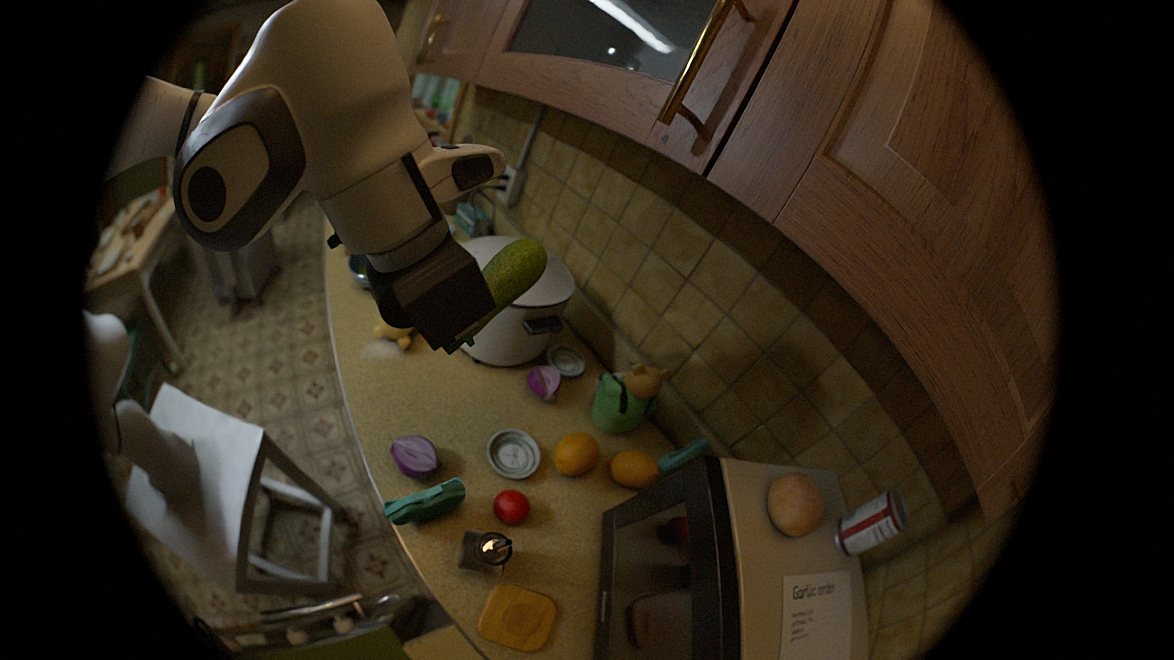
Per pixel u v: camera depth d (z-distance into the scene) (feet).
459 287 0.600
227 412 2.451
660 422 2.243
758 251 1.556
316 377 3.874
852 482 1.192
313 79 0.246
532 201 2.962
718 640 0.448
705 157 0.714
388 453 1.329
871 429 1.118
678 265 1.978
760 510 0.854
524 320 1.779
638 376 1.766
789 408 1.545
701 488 0.916
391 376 1.675
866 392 1.151
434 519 1.185
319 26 0.187
